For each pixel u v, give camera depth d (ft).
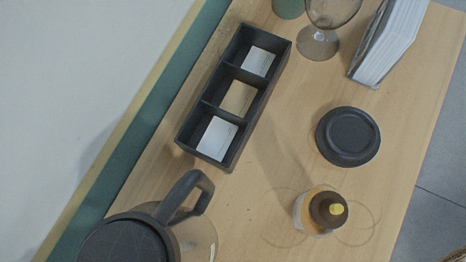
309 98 1.503
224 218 1.361
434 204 4.222
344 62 1.547
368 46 1.389
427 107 1.446
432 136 4.506
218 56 1.610
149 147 1.486
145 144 1.504
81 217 1.245
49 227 1.076
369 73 1.396
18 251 0.979
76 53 0.849
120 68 1.061
